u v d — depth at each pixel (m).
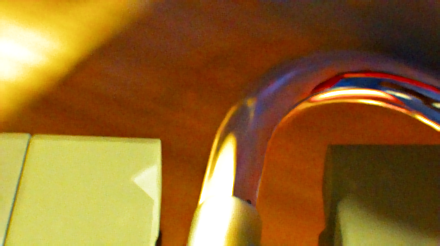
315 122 0.125
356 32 0.115
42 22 0.118
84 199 0.087
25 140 0.093
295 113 0.107
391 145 0.094
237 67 0.120
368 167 0.091
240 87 0.122
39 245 0.082
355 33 0.115
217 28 0.116
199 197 0.099
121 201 0.087
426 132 0.125
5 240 0.083
